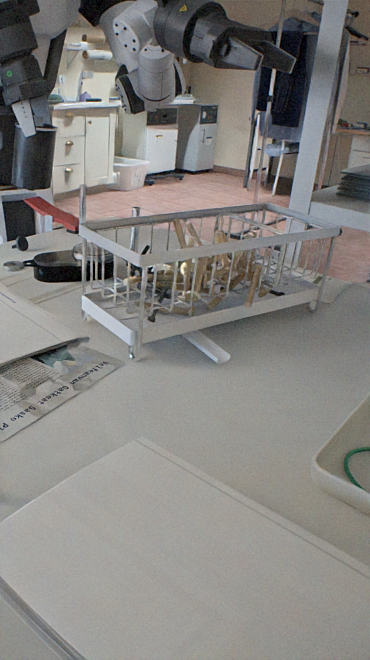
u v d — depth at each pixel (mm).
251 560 272
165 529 292
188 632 237
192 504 309
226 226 4123
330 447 376
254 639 232
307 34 2759
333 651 225
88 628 240
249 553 276
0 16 791
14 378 487
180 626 240
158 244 845
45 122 948
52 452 398
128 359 520
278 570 266
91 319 598
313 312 617
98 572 267
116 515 302
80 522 297
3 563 273
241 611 246
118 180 5325
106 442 408
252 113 3318
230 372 500
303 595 252
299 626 237
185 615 245
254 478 372
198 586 259
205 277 524
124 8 990
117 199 4875
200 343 529
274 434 416
